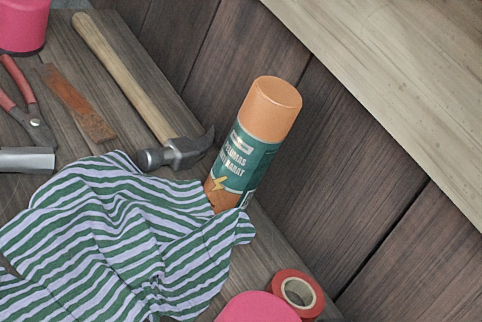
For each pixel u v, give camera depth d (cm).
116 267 55.4
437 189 54.4
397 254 58.7
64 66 78.3
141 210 59.5
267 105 59.1
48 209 54.5
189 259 61.0
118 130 73.0
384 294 60.4
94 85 77.9
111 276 54.2
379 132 59.0
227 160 64.2
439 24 50.6
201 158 74.1
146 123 76.3
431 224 55.3
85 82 77.6
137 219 57.5
